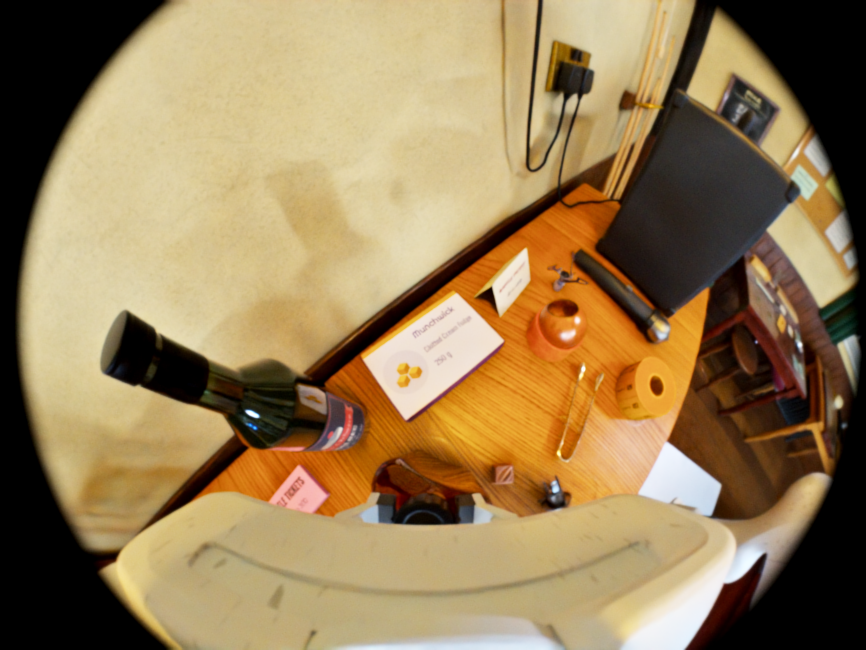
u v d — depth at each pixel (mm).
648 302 388
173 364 71
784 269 567
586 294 399
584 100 315
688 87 536
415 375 306
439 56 138
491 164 306
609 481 256
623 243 374
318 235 208
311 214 187
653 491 324
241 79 70
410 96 160
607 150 609
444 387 298
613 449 277
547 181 468
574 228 480
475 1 97
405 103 163
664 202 258
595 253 445
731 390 1031
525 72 199
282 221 170
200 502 51
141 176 60
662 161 221
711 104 491
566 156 442
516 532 67
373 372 309
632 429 287
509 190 390
